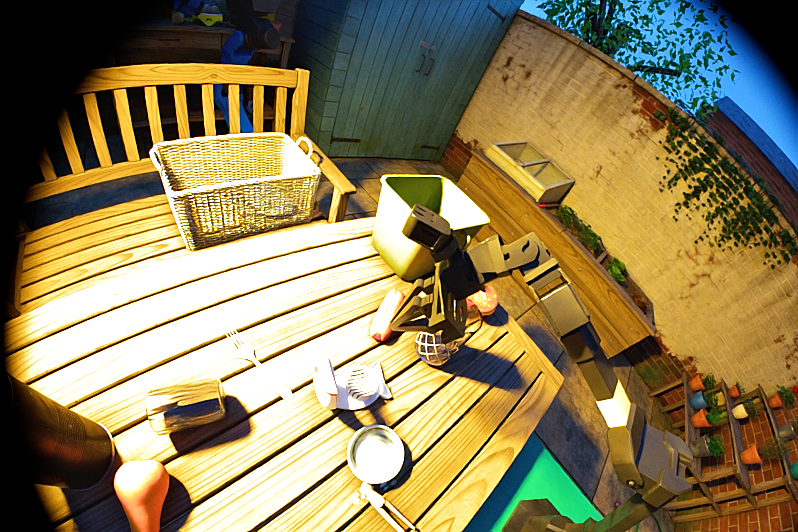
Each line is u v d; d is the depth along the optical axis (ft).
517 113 7.737
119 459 0.814
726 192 4.860
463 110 8.730
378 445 1.419
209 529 0.875
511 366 2.348
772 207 4.198
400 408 1.627
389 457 1.407
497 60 7.245
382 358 1.763
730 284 5.654
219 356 1.294
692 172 5.259
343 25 4.240
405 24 4.924
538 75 6.747
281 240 1.909
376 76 5.794
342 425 1.418
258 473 1.103
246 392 1.273
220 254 1.606
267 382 1.353
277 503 1.071
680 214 5.982
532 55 6.540
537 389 2.254
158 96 3.948
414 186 2.186
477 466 1.629
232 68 2.216
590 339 0.920
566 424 5.510
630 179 6.516
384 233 2.102
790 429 3.858
